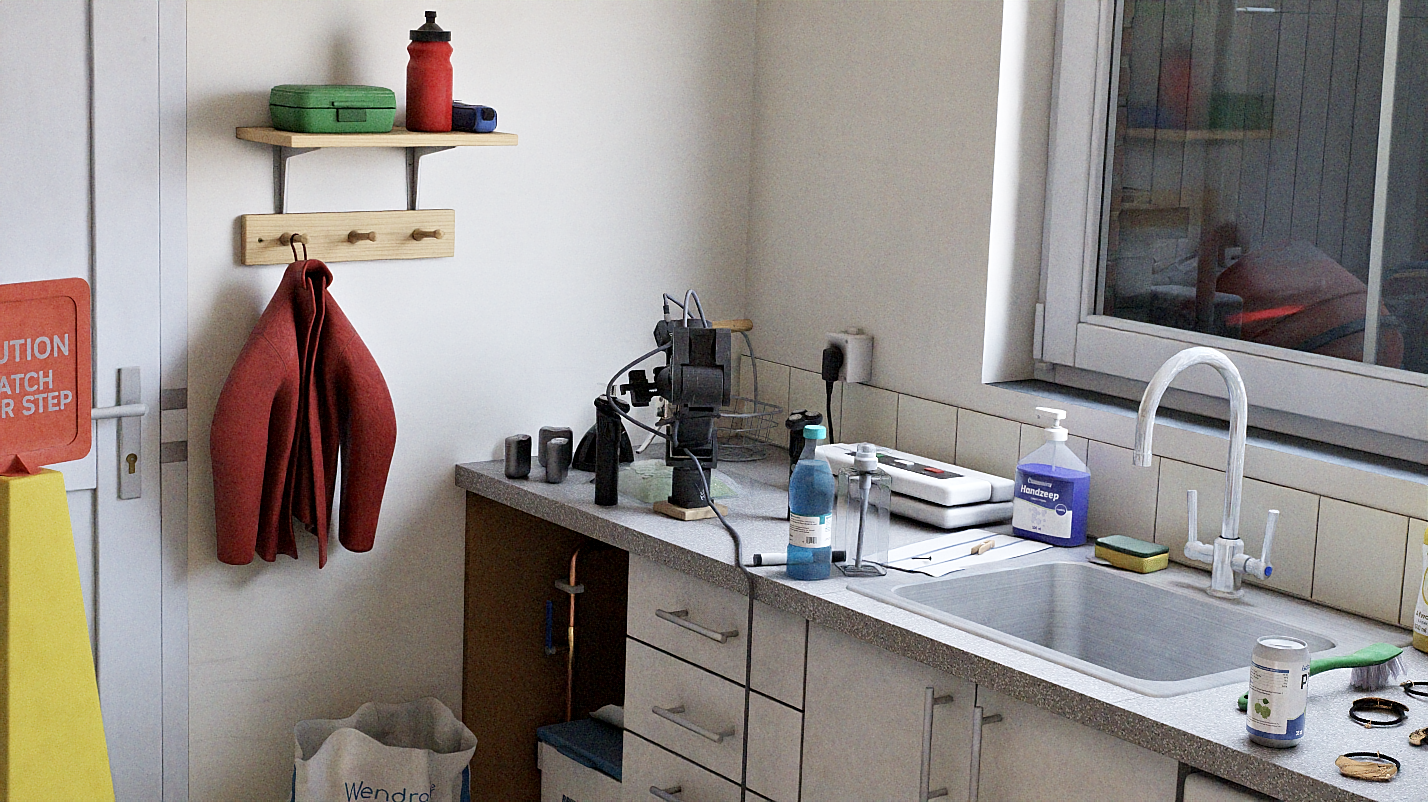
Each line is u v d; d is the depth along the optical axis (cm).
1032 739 288.7
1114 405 359.3
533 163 394.2
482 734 404.9
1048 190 376.1
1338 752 257.1
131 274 353.5
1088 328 368.3
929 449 386.3
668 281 415.2
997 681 287.7
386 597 391.0
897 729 309.9
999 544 349.3
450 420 392.8
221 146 359.9
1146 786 273.4
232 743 378.2
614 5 398.7
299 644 382.6
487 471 389.3
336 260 372.8
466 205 387.7
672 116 409.8
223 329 365.2
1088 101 364.7
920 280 386.0
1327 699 277.0
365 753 365.3
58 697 311.8
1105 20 361.4
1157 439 345.3
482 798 407.2
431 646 398.0
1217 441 335.8
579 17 394.9
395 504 389.1
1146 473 346.7
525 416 401.7
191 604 369.7
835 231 403.2
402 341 384.7
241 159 362.2
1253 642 314.3
